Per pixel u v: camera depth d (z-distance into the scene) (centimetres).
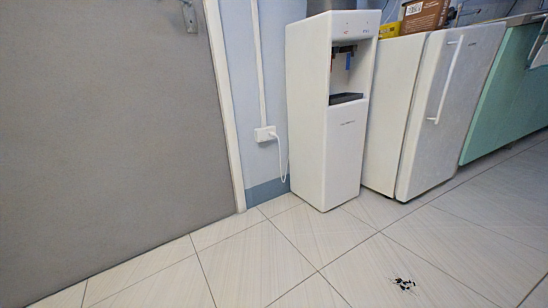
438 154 126.6
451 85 109.8
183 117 100.3
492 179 149.4
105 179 92.6
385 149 124.9
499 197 132.7
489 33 110.6
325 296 84.0
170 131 99.2
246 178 127.8
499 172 156.7
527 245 103.4
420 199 133.7
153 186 102.6
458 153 139.0
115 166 92.9
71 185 88.0
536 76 153.4
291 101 121.6
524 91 153.2
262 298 84.8
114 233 100.6
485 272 91.7
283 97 124.6
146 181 100.4
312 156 118.1
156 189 103.7
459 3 169.3
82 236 95.0
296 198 142.2
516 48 127.5
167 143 100.1
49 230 89.3
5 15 70.6
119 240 102.5
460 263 95.0
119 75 85.1
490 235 108.0
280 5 108.7
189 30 91.8
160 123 96.3
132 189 98.6
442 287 86.3
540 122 188.6
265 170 133.4
